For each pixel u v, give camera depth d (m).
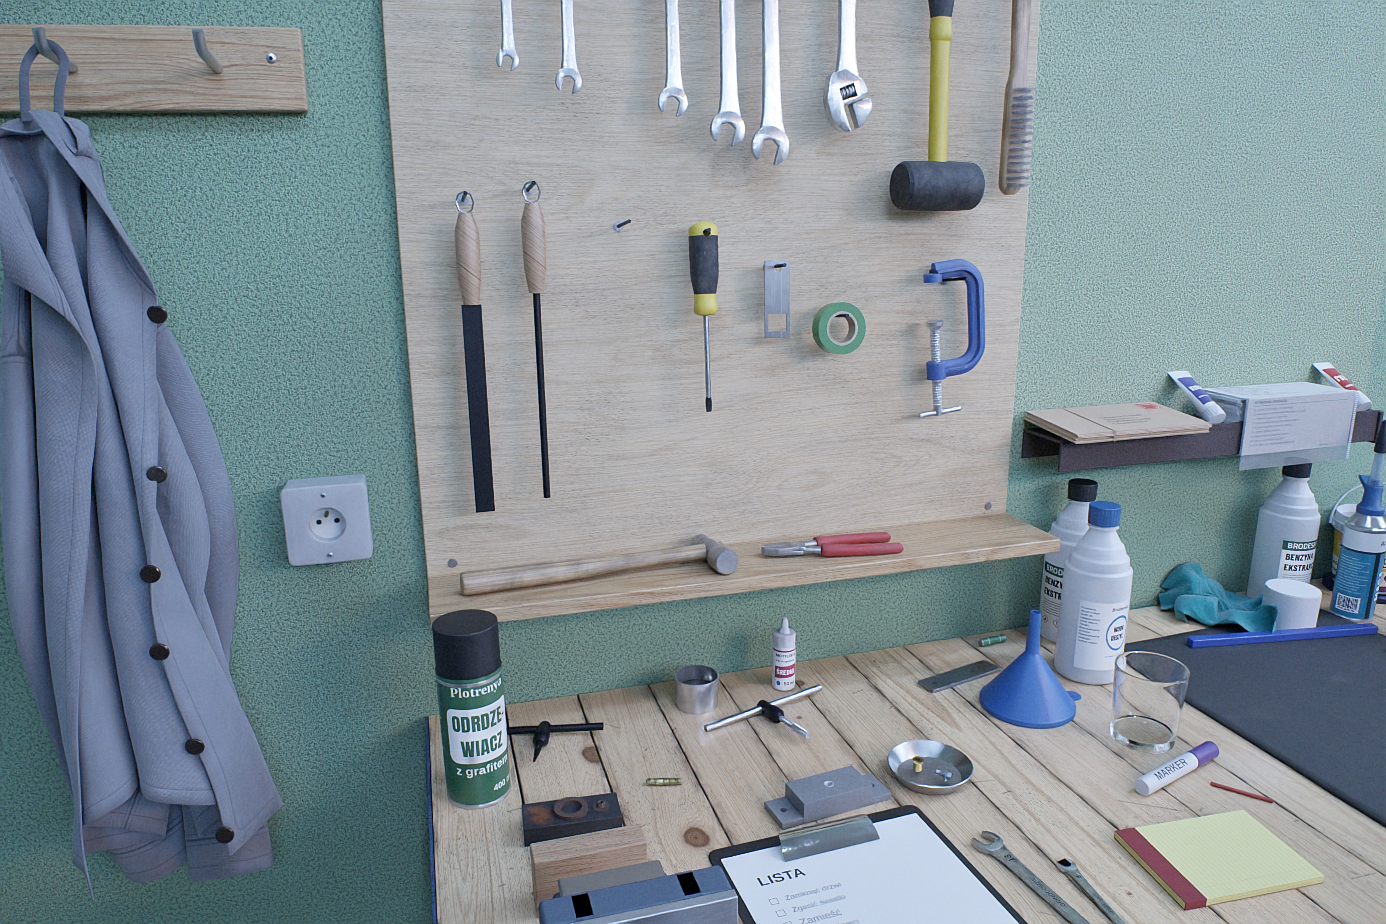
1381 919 0.763
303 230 0.964
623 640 1.184
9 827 1.020
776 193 1.083
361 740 1.116
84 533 0.827
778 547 1.116
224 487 0.983
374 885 1.167
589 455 1.094
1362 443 1.484
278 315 0.977
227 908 1.118
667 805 0.949
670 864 0.859
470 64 0.956
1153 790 0.943
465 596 1.011
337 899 1.157
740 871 0.842
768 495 1.174
